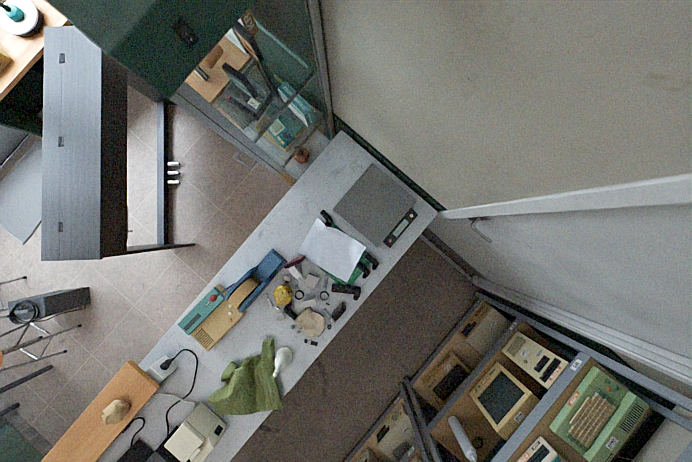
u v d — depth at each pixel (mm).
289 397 1956
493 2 299
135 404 910
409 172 975
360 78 659
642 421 1022
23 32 1435
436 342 1969
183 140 2025
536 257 914
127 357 1968
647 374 942
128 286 1986
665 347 786
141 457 1005
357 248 1053
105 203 1258
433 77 469
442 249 1993
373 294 1982
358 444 1848
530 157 461
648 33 231
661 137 291
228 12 369
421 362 1964
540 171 472
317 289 1072
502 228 917
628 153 332
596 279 746
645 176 341
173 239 1998
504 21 307
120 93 1359
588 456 959
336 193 1086
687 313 585
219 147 2023
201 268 1990
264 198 2009
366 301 1980
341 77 729
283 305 1070
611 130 323
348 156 1091
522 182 537
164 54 337
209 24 358
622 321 848
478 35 344
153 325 1976
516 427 1144
